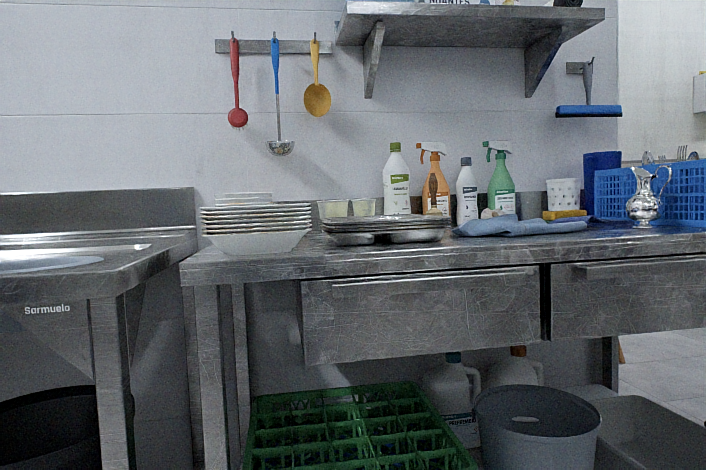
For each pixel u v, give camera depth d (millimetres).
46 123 1338
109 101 1361
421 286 786
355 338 808
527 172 1588
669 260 872
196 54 1392
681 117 3760
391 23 1286
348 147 1483
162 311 1423
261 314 1472
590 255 867
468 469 956
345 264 793
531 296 857
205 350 794
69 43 1335
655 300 901
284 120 1446
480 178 1562
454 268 827
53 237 1288
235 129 1387
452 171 1545
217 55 1402
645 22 3655
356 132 1485
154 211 1379
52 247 1183
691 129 3782
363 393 1407
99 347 699
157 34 1371
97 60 1349
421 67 1505
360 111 1483
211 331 793
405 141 1512
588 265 852
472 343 844
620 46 3634
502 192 1458
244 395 1406
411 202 1504
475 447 1405
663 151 3753
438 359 1578
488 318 846
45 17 1320
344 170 1486
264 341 1479
